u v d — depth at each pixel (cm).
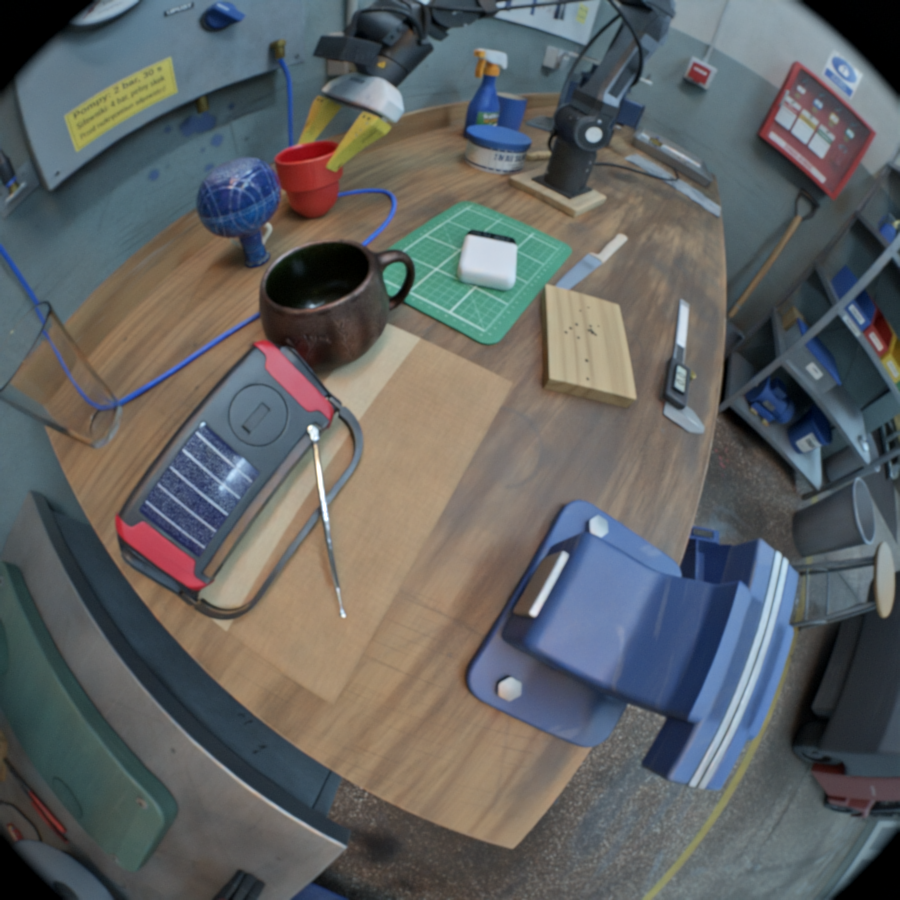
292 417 23.3
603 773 88.2
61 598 22.7
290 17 14.4
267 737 32.2
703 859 62.4
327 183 33.8
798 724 90.6
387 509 26.2
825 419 119.0
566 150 38.9
